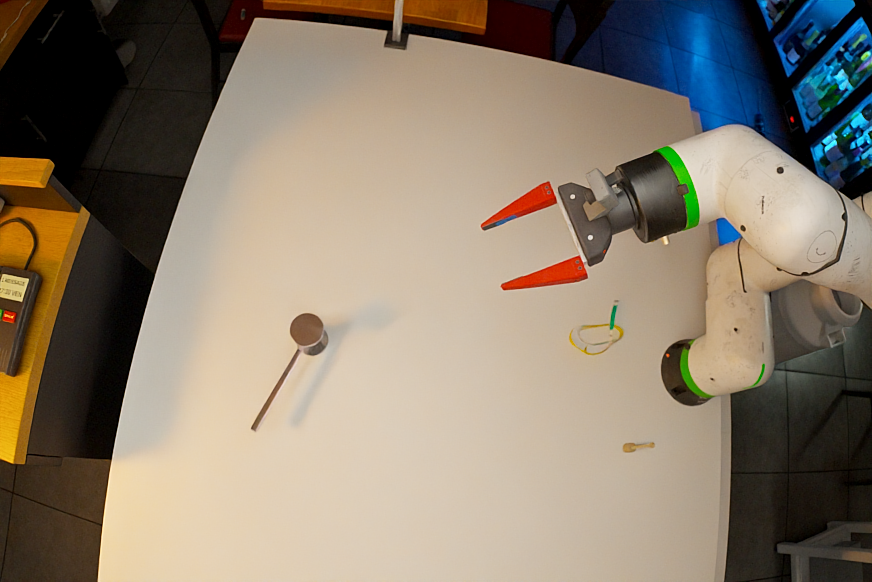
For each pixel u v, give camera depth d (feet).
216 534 2.757
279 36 4.036
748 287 2.889
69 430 2.573
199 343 3.121
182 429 2.931
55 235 2.417
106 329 2.971
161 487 2.793
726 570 5.559
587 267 3.675
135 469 2.799
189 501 2.795
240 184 3.524
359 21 7.633
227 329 3.177
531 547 2.985
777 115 8.429
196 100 6.758
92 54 5.496
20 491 4.702
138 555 2.624
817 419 6.435
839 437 6.391
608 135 4.126
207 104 6.756
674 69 8.313
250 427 3.001
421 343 3.325
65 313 2.472
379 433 3.101
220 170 3.540
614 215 1.815
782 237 1.334
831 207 1.280
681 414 3.401
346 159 3.702
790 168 1.390
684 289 3.736
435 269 3.508
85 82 5.538
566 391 3.348
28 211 2.434
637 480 3.208
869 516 6.024
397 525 2.932
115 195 6.118
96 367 2.879
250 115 3.728
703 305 3.715
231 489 2.861
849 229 1.305
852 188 6.591
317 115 3.802
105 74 5.965
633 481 3.202
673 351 3.445
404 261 3.497
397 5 3.732
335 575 2.783
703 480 3.261
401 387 3.214
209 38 5.344
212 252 3.331
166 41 7.077
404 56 4.115
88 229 2.605
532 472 3.143
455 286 3.487
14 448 2.019
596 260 1.863
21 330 2.154
